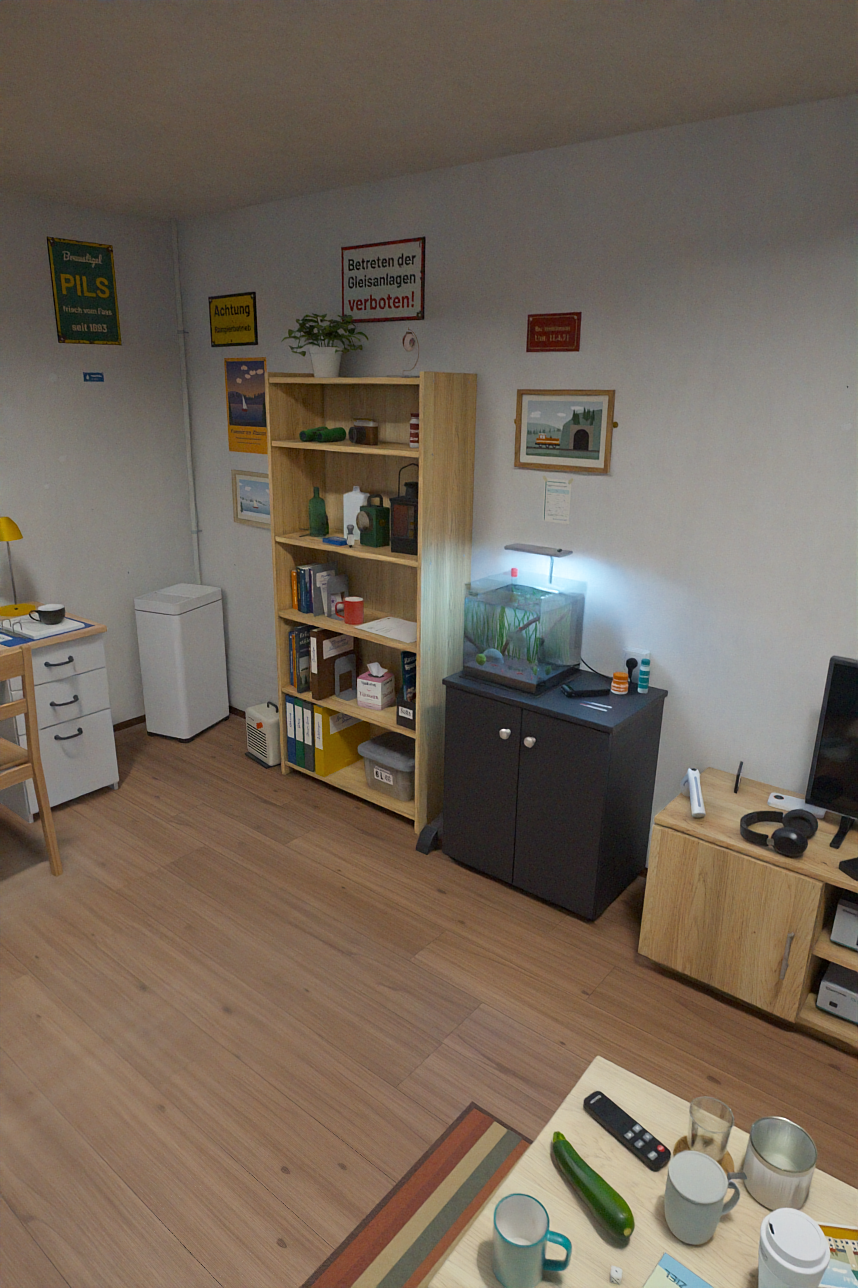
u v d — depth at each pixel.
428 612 2.912
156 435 3.885
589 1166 1.298
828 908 2.158
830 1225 1.236
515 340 2.733
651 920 2.344
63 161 2.703
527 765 2.607
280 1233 1.636
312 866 2.924
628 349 2.494
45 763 3.154
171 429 3.942
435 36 1.711
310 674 3.427
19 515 3.451
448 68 1.885
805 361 2.189
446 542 2.911
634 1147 1.351
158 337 3.788
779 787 2.450
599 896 2.586
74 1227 1.635
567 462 2.708
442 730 3.135
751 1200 1.278
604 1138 1.387
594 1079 1.509
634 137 2.334
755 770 2.545
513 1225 1.203
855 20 1.580
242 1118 1.900
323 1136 1.858
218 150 2.572
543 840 2.636
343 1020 2.208
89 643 3.200
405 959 2.452
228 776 3.589
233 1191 1.722
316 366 3.043
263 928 2.582
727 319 2.291
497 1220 1.175
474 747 2.733
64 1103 1.927
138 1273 1.551
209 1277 1.548
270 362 3.505
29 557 3.522
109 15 1.620
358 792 3.327
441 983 2.354
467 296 2.811
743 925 2.161
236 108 2.178
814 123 2.044
